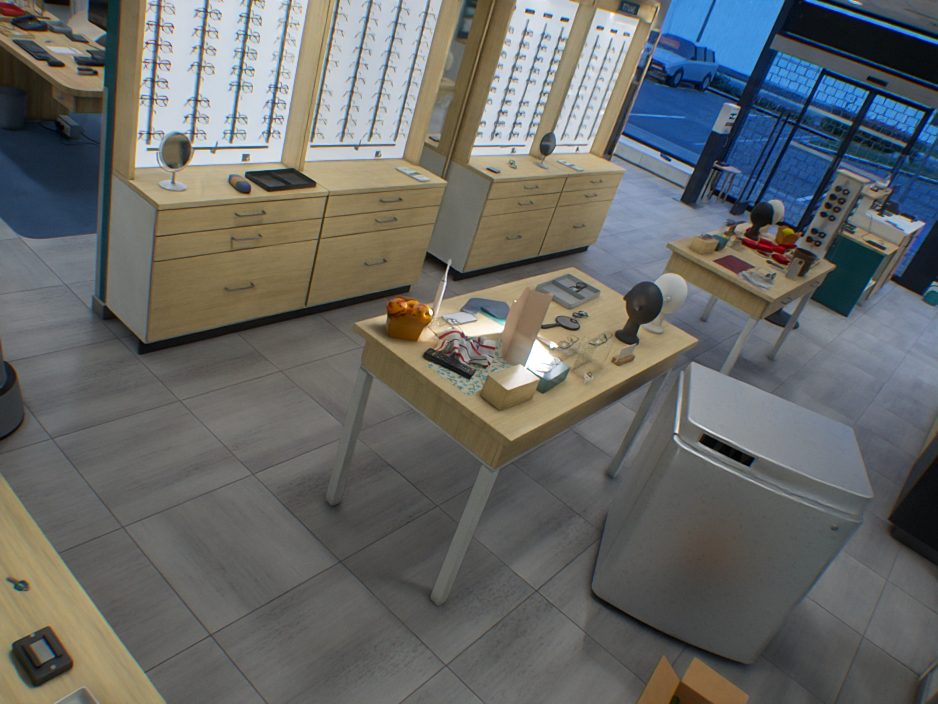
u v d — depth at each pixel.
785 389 5.579
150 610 2.475
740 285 4.545
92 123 6.130
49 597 1.434
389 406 3.897
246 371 3.792
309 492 3.180
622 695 2.741
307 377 3.905
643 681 2.825
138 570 2.595
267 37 3.609
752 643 2.939
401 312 2.660
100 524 2.714
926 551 4.124
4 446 2.893
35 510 2.680
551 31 5.298
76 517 2.709
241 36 3.501
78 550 2.591
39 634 1.341
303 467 3.304
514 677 2.674
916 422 5.784
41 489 2.769
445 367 2.625
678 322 6.104
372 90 4.321
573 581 3.182
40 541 1.536
